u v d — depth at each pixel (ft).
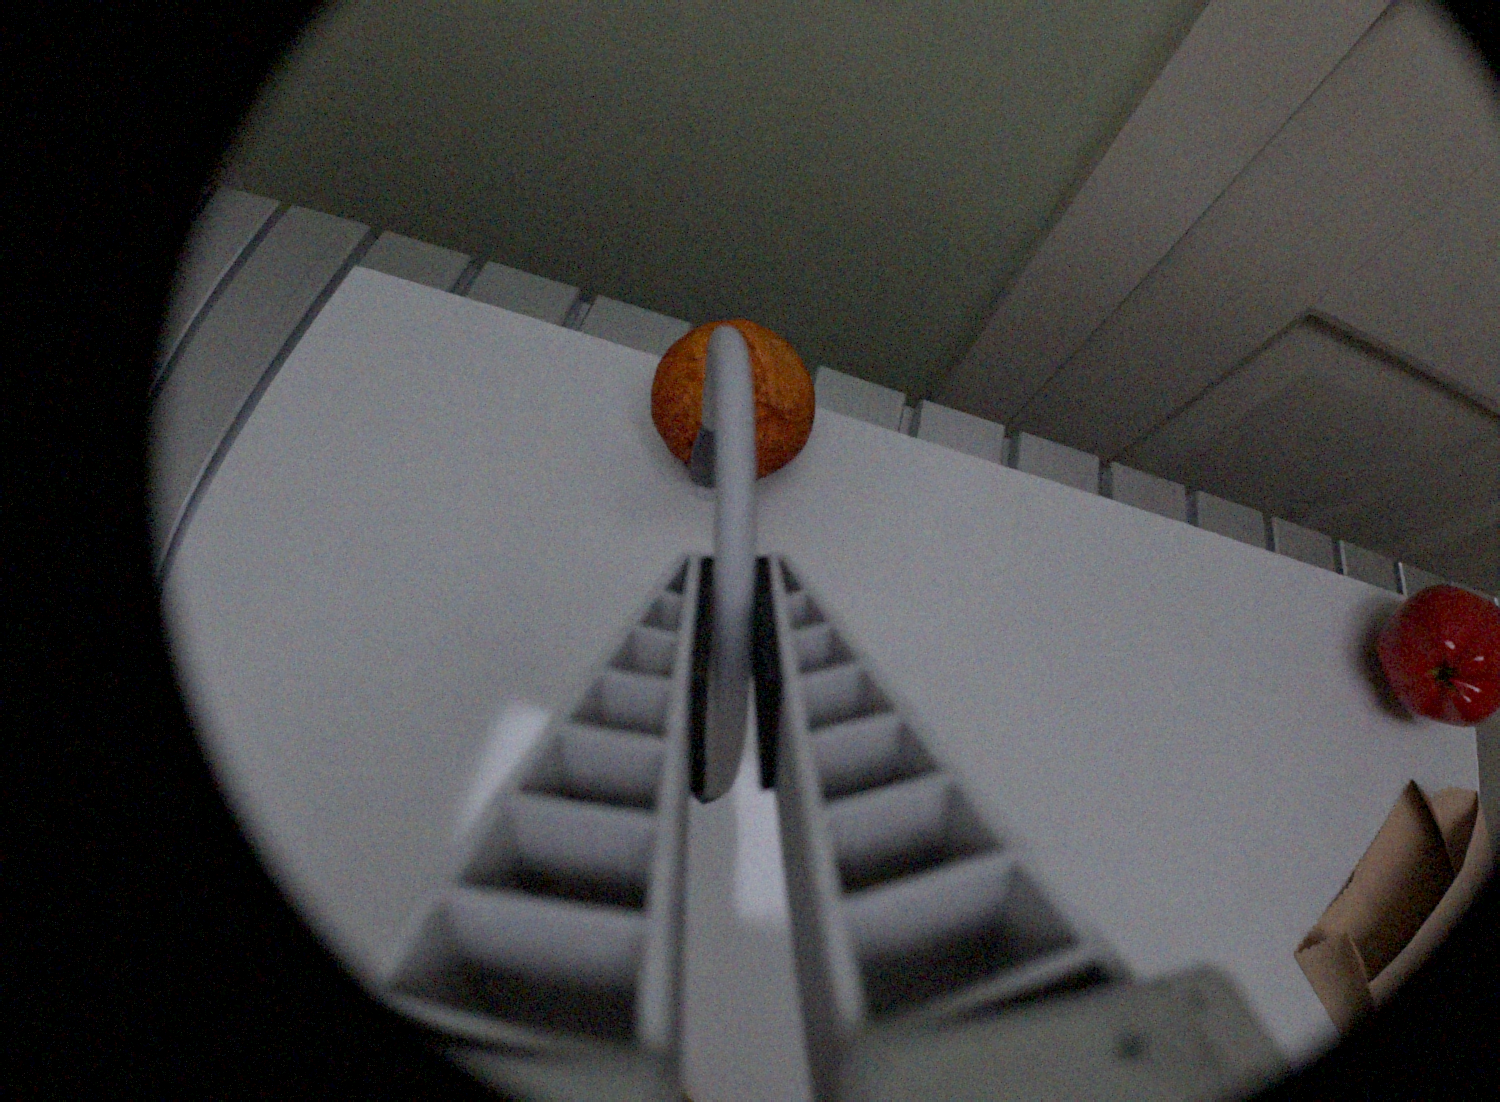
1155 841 0.921
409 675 0.746
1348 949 0.860
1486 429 1.552
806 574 0.949
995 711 0.941
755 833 0.787
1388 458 1.720
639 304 1.709
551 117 1.217
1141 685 1.026
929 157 1.175
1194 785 0.976
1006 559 1.055
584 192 1.385
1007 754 0.919
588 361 0.996
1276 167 1.053
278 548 0.754
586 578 0.860
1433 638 1.002
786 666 0.237
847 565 0.973
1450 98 0.854
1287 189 1.085
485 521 0.852
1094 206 1.143
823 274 1.493
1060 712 0.968
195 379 0.805
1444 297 1.196
